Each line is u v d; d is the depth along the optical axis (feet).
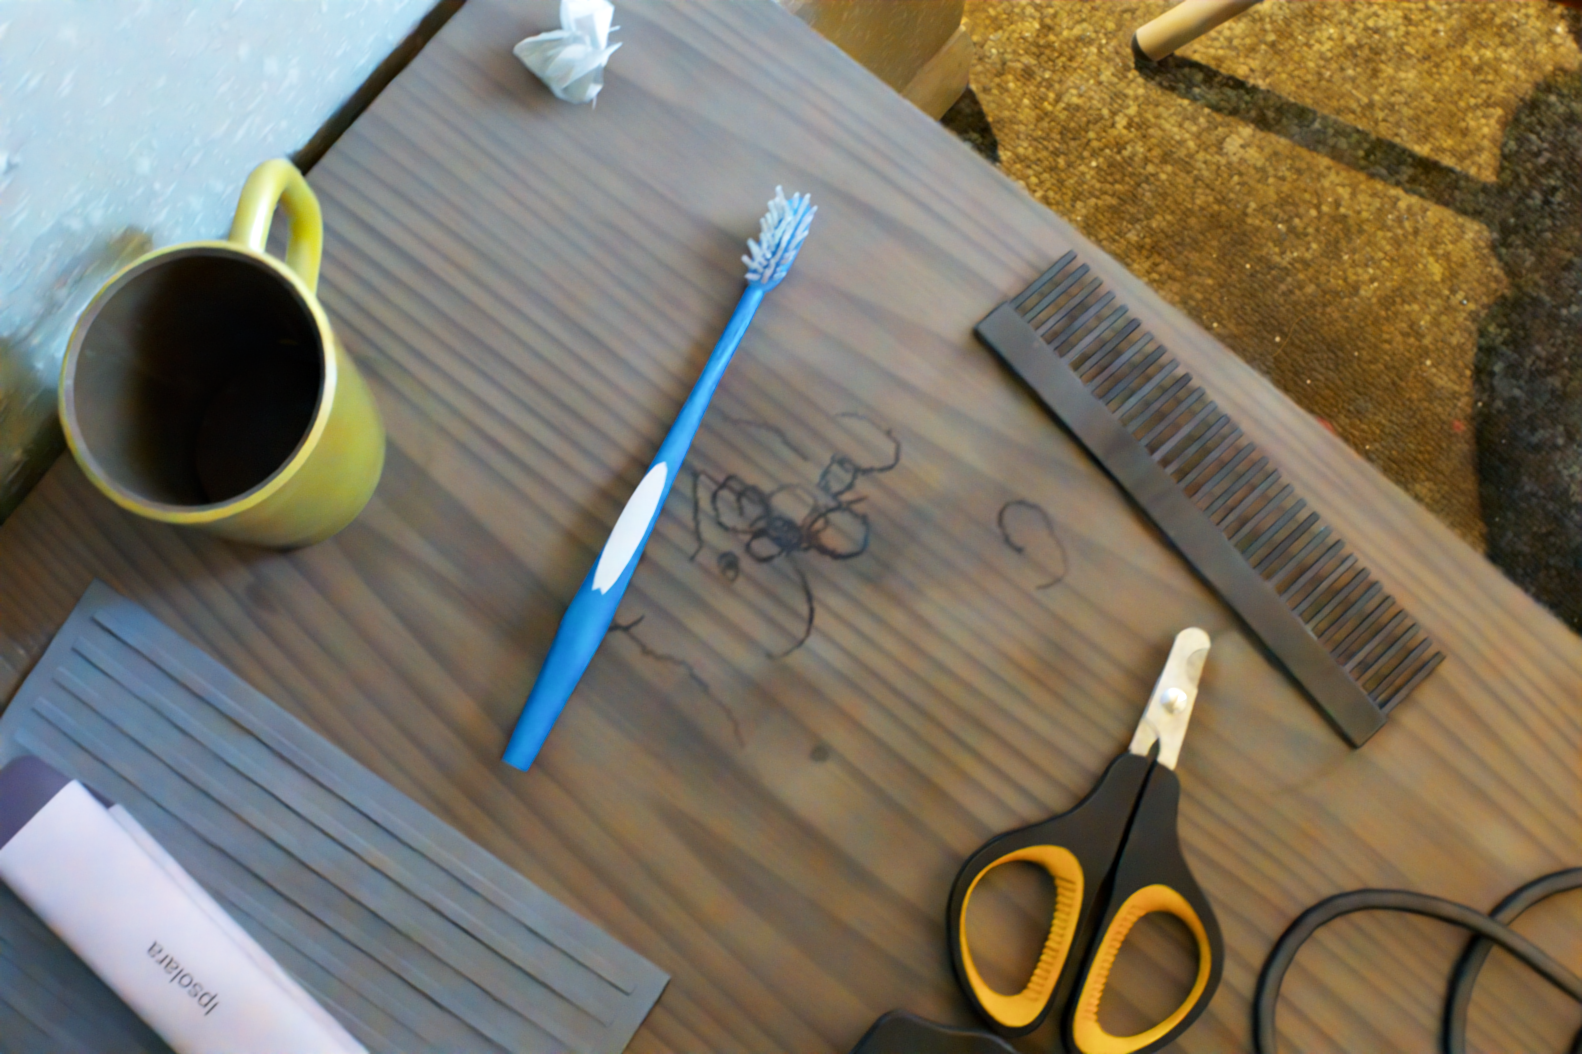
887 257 1.801
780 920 1.699
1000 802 1.718
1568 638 1.748
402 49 1.892
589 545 1.753
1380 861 1.712
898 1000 1.688
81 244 1.608
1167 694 1.705
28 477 1.824
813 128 1.822
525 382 1.777
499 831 1.709
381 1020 1.671
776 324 1.789
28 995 1.669
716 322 1.789
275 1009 1.465
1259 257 4.332
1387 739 1.731
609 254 1.799
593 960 1.680
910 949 1.696
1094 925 1.701
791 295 1.794
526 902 1.691
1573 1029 1.687
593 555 1.751
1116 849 1.681
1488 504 4.243
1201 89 4.399
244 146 1.748
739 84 1.828
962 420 1.776
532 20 1.838
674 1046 1.679
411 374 1.778
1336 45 4.424
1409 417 4.274
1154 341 1.790
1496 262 4.339
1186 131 4.381
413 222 1.802
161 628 1.727
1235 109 4.392
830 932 1.698
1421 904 1.673
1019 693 1.735
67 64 1.397
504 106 1.823
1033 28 4.419
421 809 1.704
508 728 1.725
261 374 1.760
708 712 1.729
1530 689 1.739
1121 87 4.397
